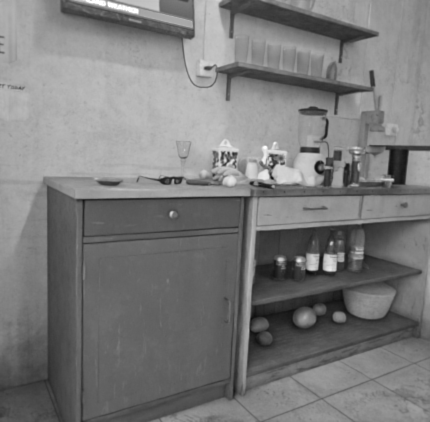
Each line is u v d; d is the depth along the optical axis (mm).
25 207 1658
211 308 1588
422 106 2947
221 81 2054
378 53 2628
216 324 1611
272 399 1731
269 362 1838
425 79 2922
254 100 2174
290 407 1682
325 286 1978
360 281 2088
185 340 1545
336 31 2271
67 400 1458
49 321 1710
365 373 1981
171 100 1927
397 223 2493
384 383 1900
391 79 2729
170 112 1932
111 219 1329
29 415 1550
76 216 1276
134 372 1450
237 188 1565
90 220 1294
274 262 2034
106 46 1739
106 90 1763
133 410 1472
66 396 1470
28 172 1646
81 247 1294
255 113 2189
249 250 1661
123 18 1642
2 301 1660
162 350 1498
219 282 1591
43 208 1694
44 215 1700
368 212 2003
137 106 1845
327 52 2399
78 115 1717
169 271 1468
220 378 1661
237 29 2061
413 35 2786
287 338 2090
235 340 1677
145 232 1400
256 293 1828
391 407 1716
